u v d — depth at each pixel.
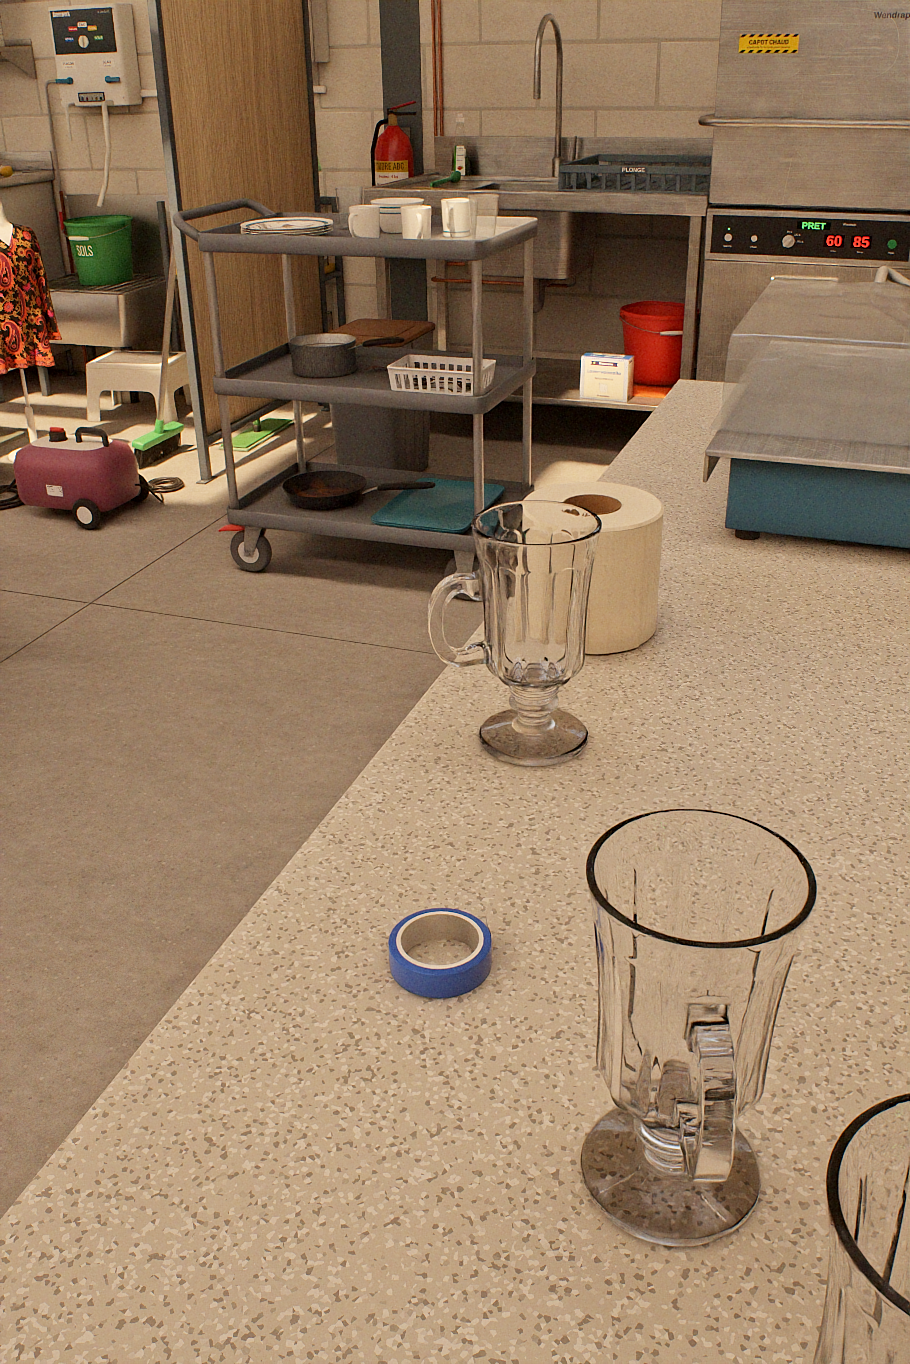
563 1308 0.419
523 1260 0.437
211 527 3.717
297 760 2.478
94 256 4.929
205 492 4.019
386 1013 0.553
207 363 4.015
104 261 4.947
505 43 4.363
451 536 3.065
